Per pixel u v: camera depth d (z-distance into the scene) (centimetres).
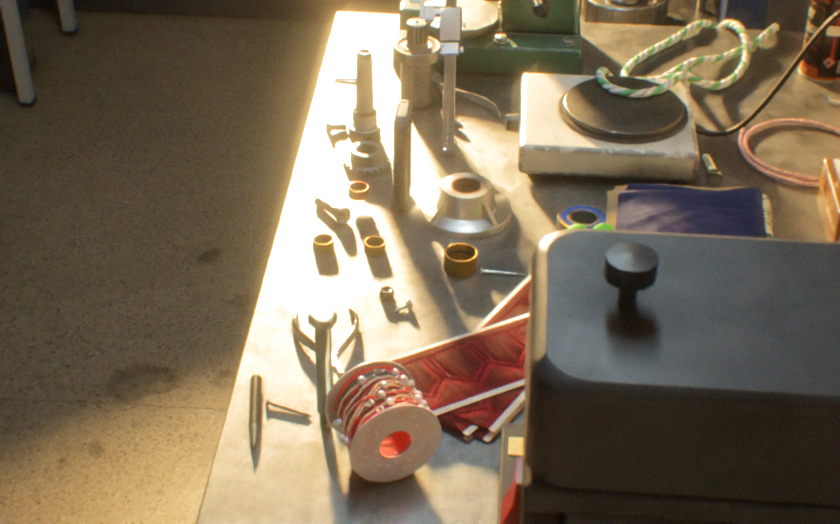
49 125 377.2
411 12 217.7
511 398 151.2
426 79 200.4
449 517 139.2
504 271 171.0
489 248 175.5
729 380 59.8
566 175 188.9
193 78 398.3
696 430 59.9
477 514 139.5
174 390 292.7
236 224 340.9
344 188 186.0
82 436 281.6
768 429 59.5
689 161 184.1
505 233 178.1
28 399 290.2
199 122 379.0
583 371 60.2
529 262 173.2
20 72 379.6
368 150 190.9
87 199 349.1
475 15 213.1
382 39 219.7
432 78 202.0
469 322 163.7
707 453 60.5
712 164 188.6
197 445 279.7
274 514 139.3
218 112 383.3
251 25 424.5
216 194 351.3
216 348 303.7
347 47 217.5
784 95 206.5
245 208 346.4
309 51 411.6
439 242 176.4
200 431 282.9
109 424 284.4
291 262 172.8
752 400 59.0
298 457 145.7
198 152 366.9
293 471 144.1
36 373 296.7
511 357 156.2
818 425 59.2
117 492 269.3
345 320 163.8
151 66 403.7
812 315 63.4
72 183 354.8
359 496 141.4
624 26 223.8
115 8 430.1
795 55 216.4
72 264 327.5
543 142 185.8
